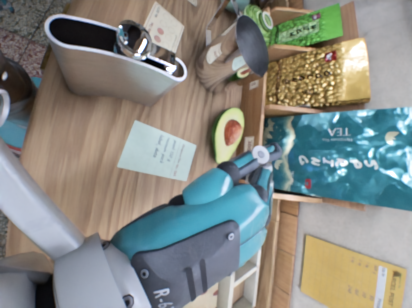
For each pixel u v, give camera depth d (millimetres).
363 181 213
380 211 235
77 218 144
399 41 241
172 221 50
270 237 343
